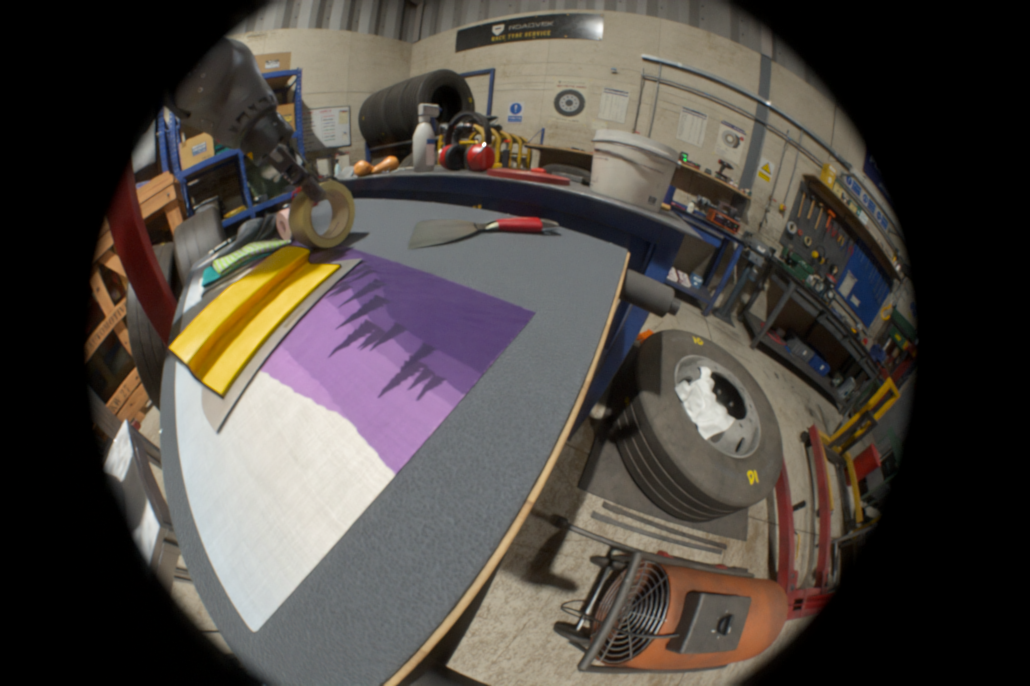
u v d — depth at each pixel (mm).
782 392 1221
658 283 359
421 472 104
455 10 1095
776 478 466
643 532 647
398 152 2914
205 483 57
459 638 91
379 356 155
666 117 1339
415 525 85
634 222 407
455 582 68
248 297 149
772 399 1162
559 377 157
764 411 720
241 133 100
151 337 270
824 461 504
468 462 111
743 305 1960
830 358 1225
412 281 232
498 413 134
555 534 680
